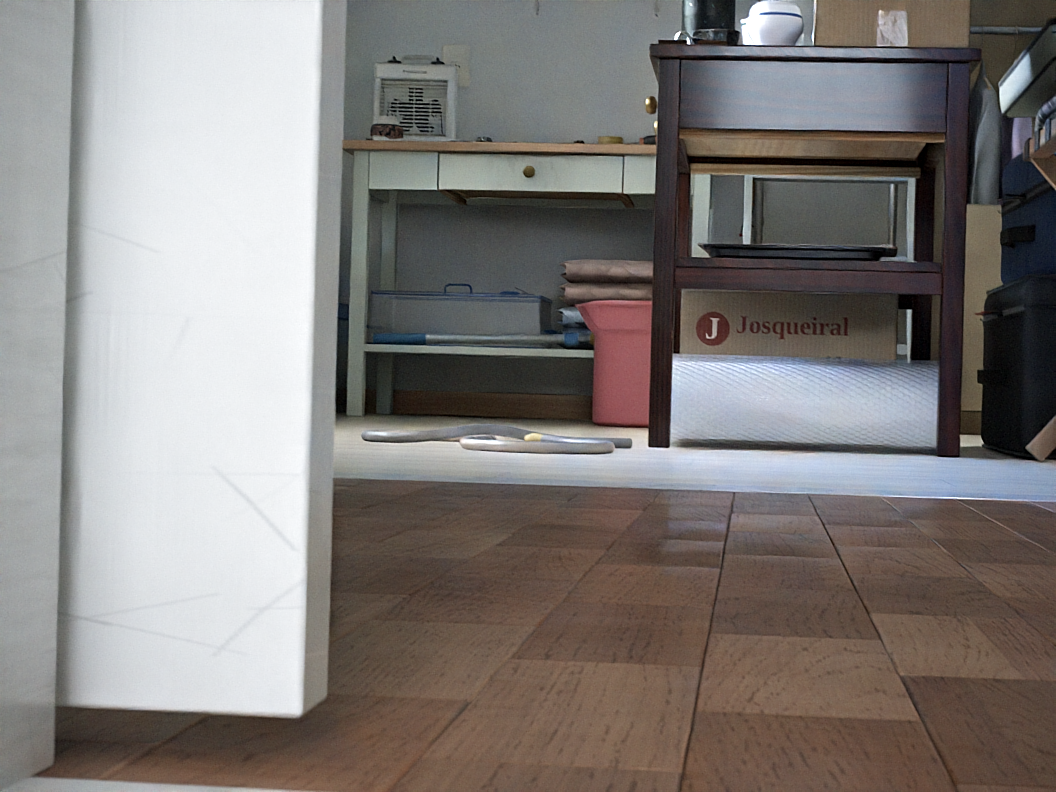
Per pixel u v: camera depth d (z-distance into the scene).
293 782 0.524
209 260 0.548
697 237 5.434
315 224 0.546
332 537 1.329
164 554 0.549
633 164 5.458
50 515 0.527
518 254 6.024
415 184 5.520
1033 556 1.333
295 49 0.545
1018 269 3.772
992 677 0.755
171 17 0.549
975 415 5.355
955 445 3.407
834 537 1.458
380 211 6.067
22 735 0.510
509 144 5.456
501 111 6.028
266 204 0.546
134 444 0.550
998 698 0.702
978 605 1.013
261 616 0.546
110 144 0.551
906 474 2.626
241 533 0.547
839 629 0.895
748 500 1.910
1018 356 3.465
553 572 1.127
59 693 0.552
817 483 2.300
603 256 5.998
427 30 6.051
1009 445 3.588
